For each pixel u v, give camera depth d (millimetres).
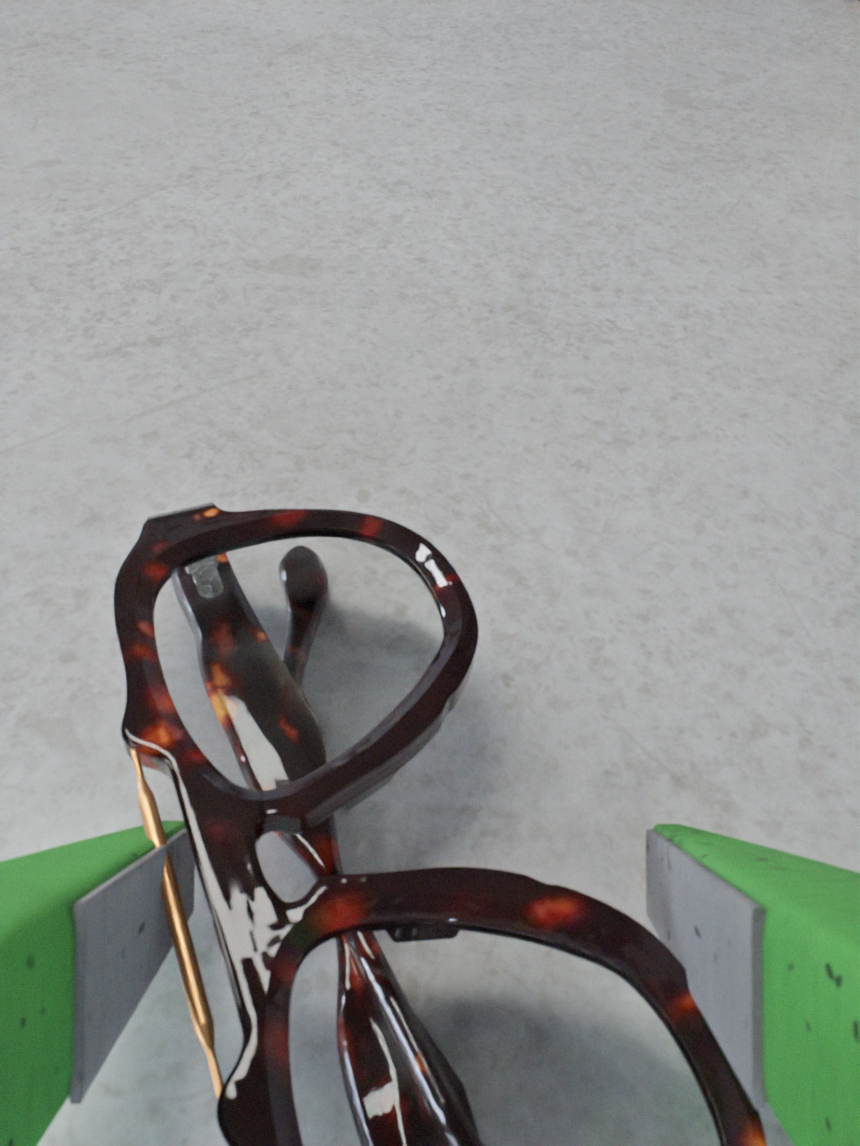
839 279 293
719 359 259
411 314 267
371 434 230
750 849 124
